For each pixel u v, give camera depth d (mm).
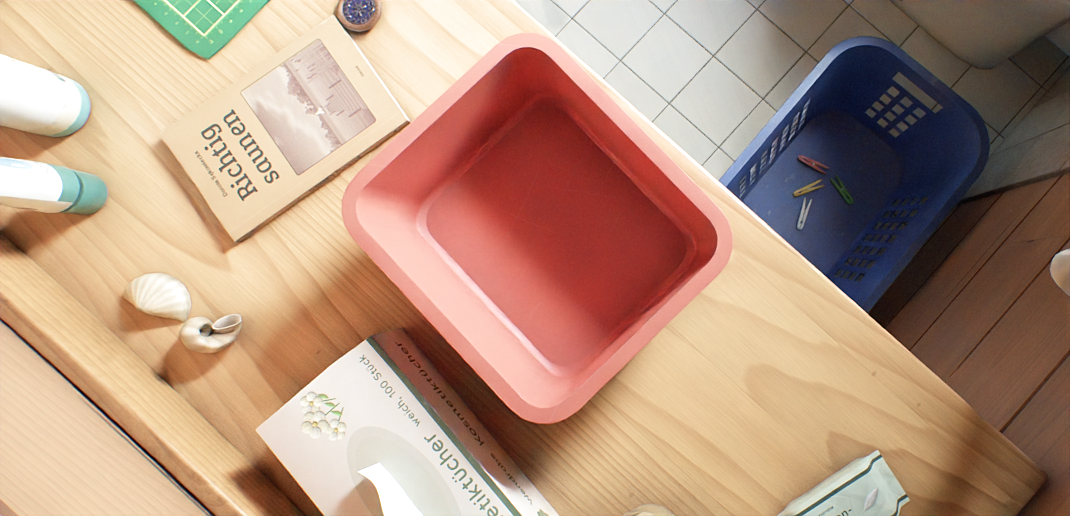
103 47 542
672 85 1405
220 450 502
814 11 1416
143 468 460
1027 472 517
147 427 471
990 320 823
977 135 1148
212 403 522
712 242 462
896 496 504
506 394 438
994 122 1399
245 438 520
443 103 451
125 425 471
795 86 1405
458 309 469
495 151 532
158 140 536
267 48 541
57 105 508
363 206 455
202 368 523
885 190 1385
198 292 528
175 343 525
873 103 1311
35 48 542
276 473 518
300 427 463
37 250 530
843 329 525
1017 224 992
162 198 533
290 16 543
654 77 1407
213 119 528
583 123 531
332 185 533
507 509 459
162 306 515
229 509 467
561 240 527
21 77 482
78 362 475
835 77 1249
